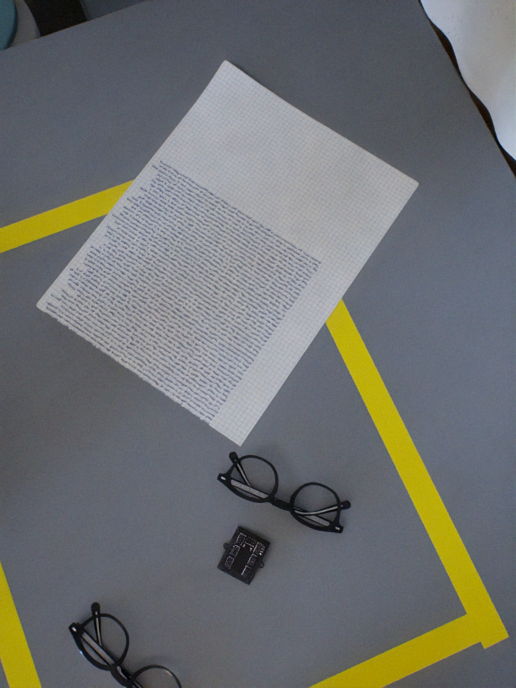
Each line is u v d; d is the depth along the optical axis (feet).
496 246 2.825
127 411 2.646
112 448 2.614
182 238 2.804
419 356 2.716
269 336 2.720
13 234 2.795
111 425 2.633
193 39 3.012
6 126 2.902
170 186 2.852
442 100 2.969
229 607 2.496
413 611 2.505
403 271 2.793
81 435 2.622
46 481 2.582
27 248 2.784
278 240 2.810
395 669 2.459
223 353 2.701
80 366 2.681
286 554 2.540
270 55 3.002
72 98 2.937
